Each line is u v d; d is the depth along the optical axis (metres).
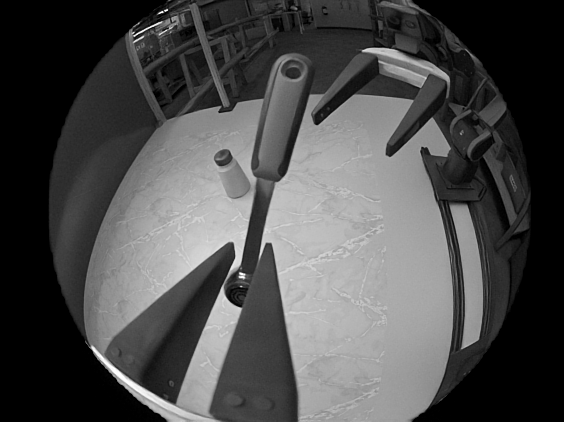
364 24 4.650
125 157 0.665
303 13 6.092
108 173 0.580
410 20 0.098
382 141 0.535
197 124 0.745
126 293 0.393
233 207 0.483
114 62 0.404
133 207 0.553
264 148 0.098
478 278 0.290
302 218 0.440
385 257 0.366
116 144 0.601
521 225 0.659
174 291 0.078
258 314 0.068
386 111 0.616
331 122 0.605
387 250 0.374
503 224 0.947
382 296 0.328
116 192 0.628
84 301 0.380
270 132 0.095
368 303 0.327
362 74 0.164
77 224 0.423
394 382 0.233
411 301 0.312
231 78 2.163
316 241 0.407
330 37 4.039
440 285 0.312
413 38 0.125
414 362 0.245
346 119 0.609
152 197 0.557
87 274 0.441
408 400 0.194
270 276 0.095
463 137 0.300
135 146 0.714
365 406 0.215
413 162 0.480
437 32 0.123
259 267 0.104
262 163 0.101
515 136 0.733
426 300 0.305
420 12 0.096
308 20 6.415
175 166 0.615
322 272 0.372
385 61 0.169
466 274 0.306
